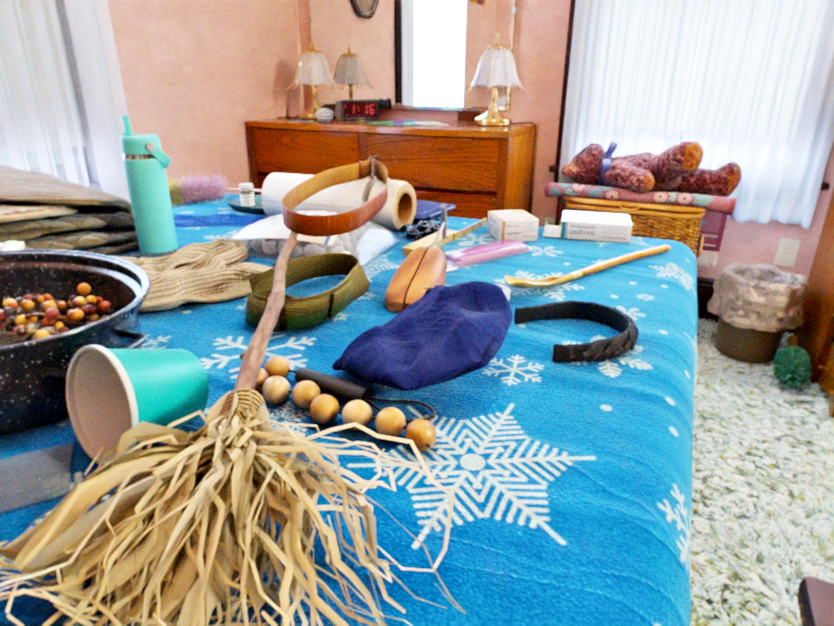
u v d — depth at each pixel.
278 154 2.569
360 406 0.570
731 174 2.032
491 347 0.628
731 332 2.094
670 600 0.413
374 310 0.892
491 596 0.396
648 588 0.409
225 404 0.488
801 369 1.870
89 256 0.796
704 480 1.488
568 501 0.485
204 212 1.550
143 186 1.077
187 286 0.902
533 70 2.446
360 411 0.566
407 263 0.963
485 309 0.676
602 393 0.654
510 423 0.596
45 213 1.046
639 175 2.050
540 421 0.600
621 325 0.806
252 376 0.545
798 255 2.248
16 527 0.456
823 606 0.639
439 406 0.628
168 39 2.196
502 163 2.157
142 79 2.122
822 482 1.482
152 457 0.411
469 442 0.562
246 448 0.431
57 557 0.378
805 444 1.632
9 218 0.985
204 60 2.371
